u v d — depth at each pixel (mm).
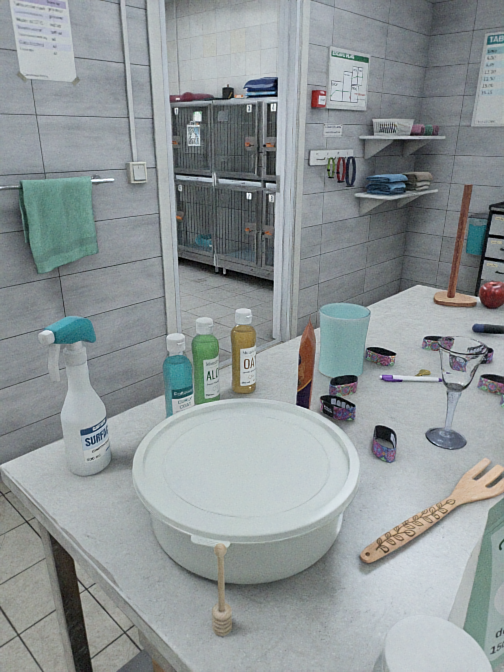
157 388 2577
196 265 5212
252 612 535
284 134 2841
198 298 4169
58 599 854
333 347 1025
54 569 823
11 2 1653
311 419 726
